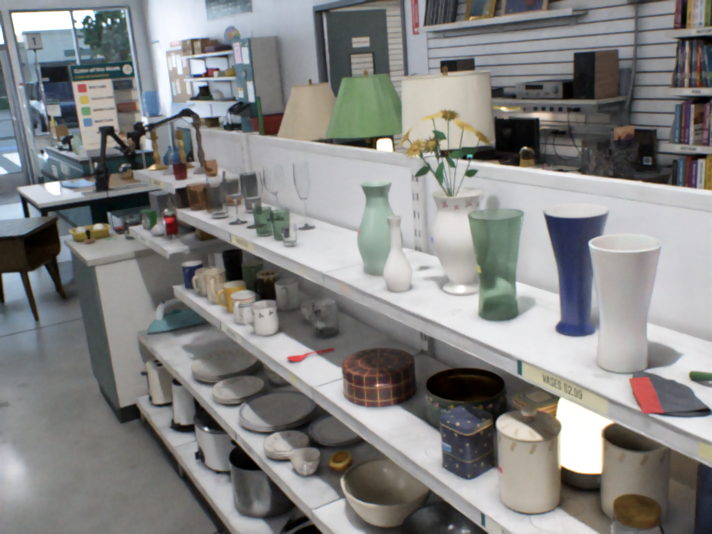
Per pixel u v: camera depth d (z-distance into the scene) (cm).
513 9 501.2
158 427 332.2
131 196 627.0
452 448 150.8
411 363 187.5
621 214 145.2
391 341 224.3
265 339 234.2
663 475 128.8
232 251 302.7
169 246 302.3
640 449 137.8
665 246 137.9
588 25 458.7
